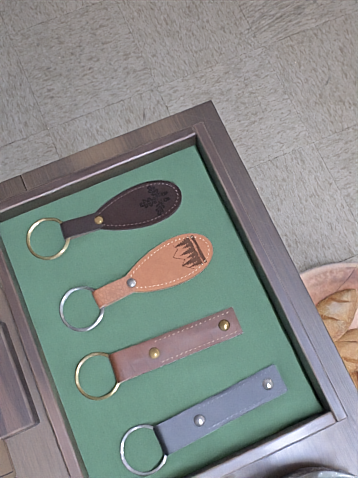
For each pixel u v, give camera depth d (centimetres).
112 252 38.9
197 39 150.7
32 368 35.1
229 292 38.2
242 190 40.9
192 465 35.2
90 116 144.3
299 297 38.8
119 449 35.4
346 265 124.7
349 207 138.0
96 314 37.7
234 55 149.4
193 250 38.7
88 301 38.0
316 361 35.3
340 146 142.4
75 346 37.2
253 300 38.0
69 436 34.2
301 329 35.8
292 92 146.5
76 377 36.4
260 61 148.9
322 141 142.7
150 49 149.8
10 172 140.1
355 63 148.9
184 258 38.5
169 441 34.9
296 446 36.2
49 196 38.8
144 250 39.0
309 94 146.3
